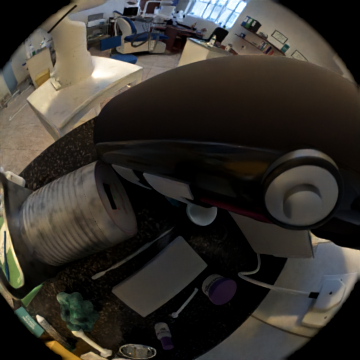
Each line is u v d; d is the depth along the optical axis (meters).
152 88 0.072
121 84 0.344
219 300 0.145
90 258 0.155
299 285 0.107
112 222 0.103
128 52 1.544
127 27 0.959
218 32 1.313
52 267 0.085
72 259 0.096
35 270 0.053
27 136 0.805
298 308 0.065
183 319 0.155
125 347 0.088
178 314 0.158
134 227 0.160
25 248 0.055
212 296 0.146
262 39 1.068
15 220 0.054
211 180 0.056
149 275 0.161
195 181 0.063
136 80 0.397
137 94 0.083
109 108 0.114
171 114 0.063
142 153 0.074
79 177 0.101
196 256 0.189
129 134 0.091
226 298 0.149
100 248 0.111
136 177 0.107
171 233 0.205
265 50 1.178
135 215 0.197
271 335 0.054
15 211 0.058
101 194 0.107
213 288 0.155
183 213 0.220
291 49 0.759
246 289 0.200
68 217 0.084
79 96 0.256
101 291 0.140
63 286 0.116
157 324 0.136
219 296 0.148
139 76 0.390
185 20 1.685
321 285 0.053
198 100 0.052
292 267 0.158
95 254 0.160
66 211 0.085
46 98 0.219
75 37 0.111
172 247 0.184
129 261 0.173
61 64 0.166
